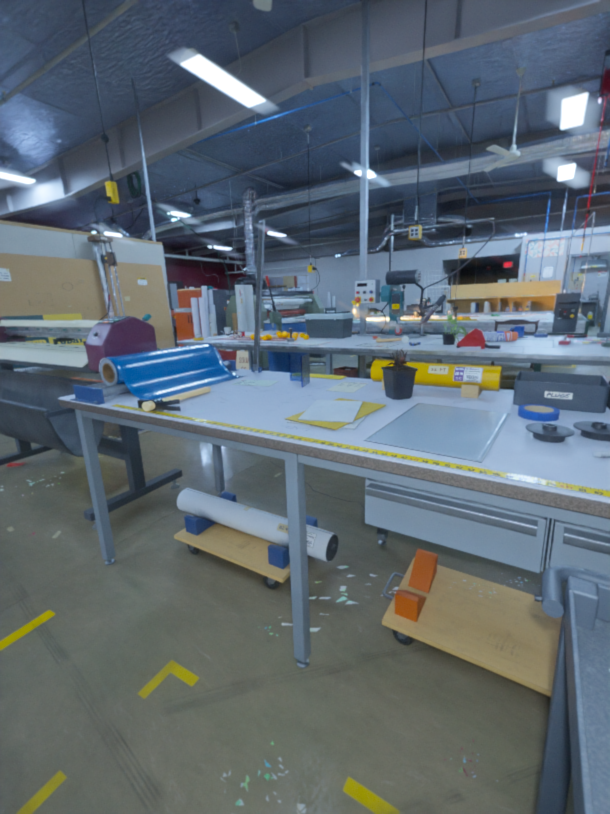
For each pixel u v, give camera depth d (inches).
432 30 166.70
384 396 61.69
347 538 82.43
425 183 454.31
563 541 31.81
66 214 456.09
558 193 507.13
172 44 196.46
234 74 217.83
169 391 69.49
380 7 174.61
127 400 64.73
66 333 101.04
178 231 535.53
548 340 125.04
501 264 584.99
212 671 54.03
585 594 19.81
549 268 428.05
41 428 85.05
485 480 33.50
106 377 68.28
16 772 43.75
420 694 50.07
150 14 177.31
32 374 106.92
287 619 62.17
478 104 252.16
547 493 31.24
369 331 218.17
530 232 462.26
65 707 50.24
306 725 46.91
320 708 48.75
